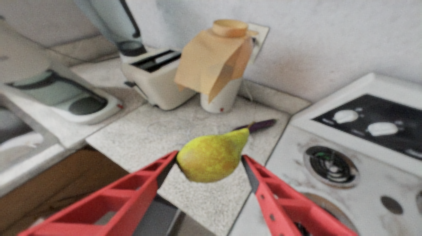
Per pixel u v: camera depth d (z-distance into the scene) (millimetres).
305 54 290
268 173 74
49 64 254
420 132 262
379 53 229
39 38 478
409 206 312
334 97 304
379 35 211
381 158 374
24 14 423
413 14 179
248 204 296
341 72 285
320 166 354
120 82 538
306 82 348
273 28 276
